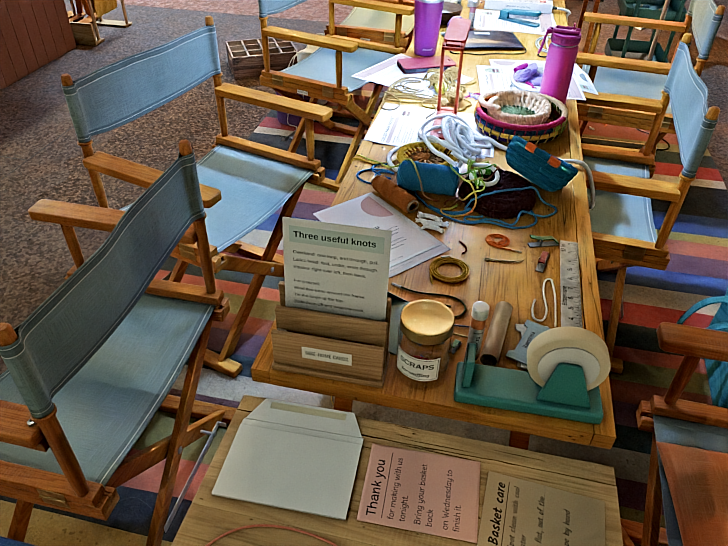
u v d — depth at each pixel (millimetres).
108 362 1313
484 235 1126
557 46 1479
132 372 1292
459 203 1210
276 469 756
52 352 884
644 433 1701
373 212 1178
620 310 1946
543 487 746
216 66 1886
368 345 805
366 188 1250
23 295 2114
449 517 714
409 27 3128
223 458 772
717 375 1806
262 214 1768
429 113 1533
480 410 812
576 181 1284
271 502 722
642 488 1568
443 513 718
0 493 1077
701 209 2605
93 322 957
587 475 761
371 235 752
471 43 1898
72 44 4004
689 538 973
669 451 1102
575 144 1416
